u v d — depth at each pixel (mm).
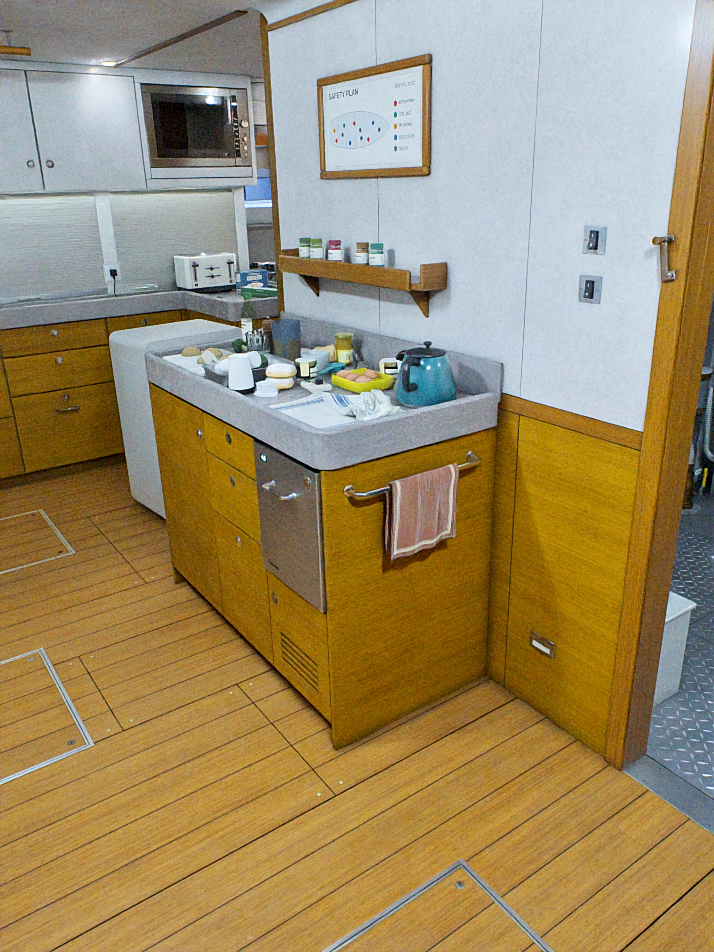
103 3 2445
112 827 1876
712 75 1404
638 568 1801
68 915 1651
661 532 1771
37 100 3552
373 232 2368
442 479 1943
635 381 1700
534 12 1697
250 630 2445
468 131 1942
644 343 1658
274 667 2482
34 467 4057
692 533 3334
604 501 1852
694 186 1475
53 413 4032
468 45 1877
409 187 2180
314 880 1719
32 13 2559
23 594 2972
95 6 2482
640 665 1900
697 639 2572
